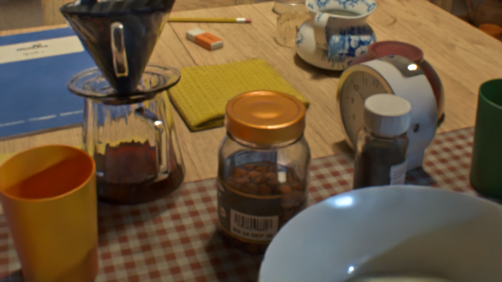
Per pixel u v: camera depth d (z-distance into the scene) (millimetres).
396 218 435
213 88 724
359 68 591
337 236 426
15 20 2612
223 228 495
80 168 458
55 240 413
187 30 932
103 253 487
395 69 575
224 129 670
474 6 2675
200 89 721
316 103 726
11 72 780
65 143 638
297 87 763
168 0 500
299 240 403
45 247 415
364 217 431
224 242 503
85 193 416
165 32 924
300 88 761
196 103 695
